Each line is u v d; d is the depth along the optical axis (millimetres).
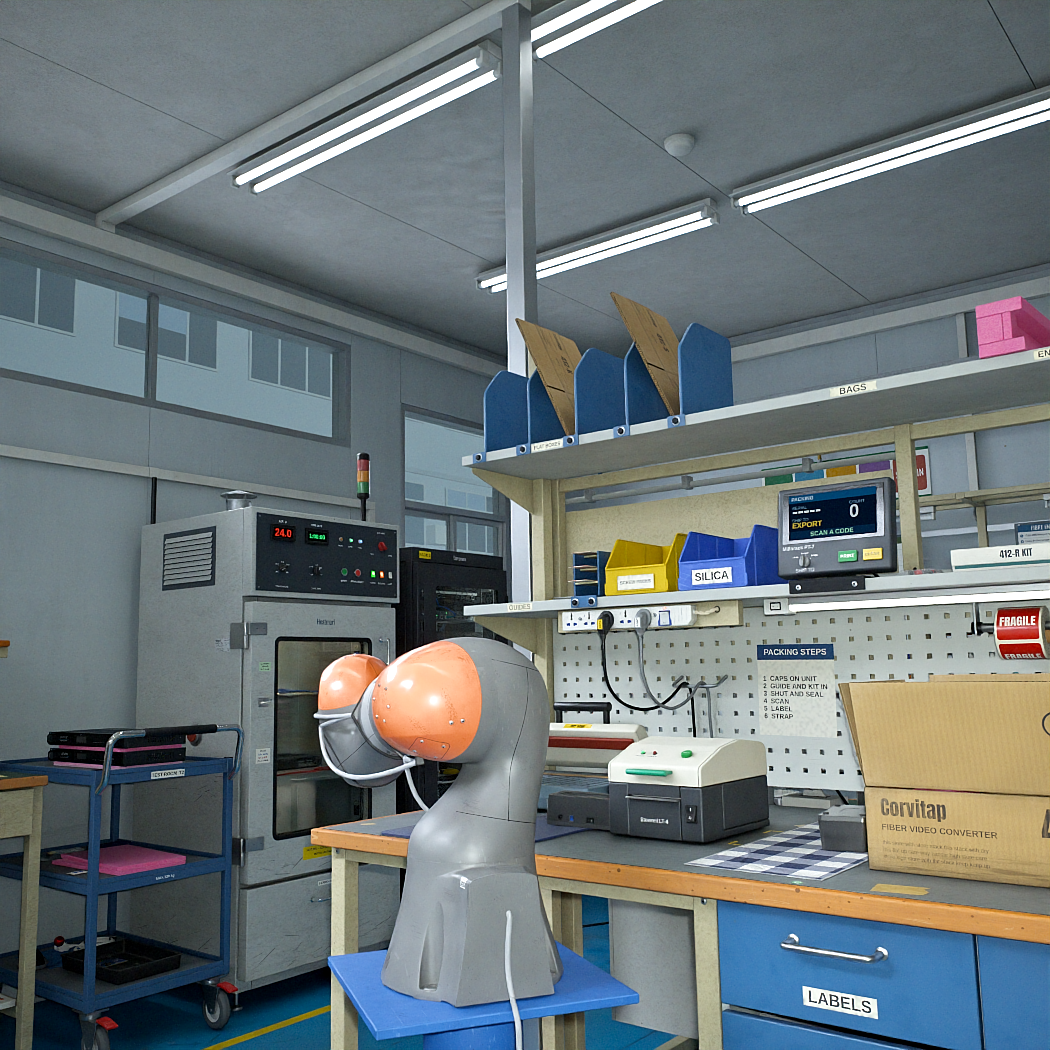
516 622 2510
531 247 2762
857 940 1345
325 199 4089
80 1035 3334
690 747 1809
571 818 1904
